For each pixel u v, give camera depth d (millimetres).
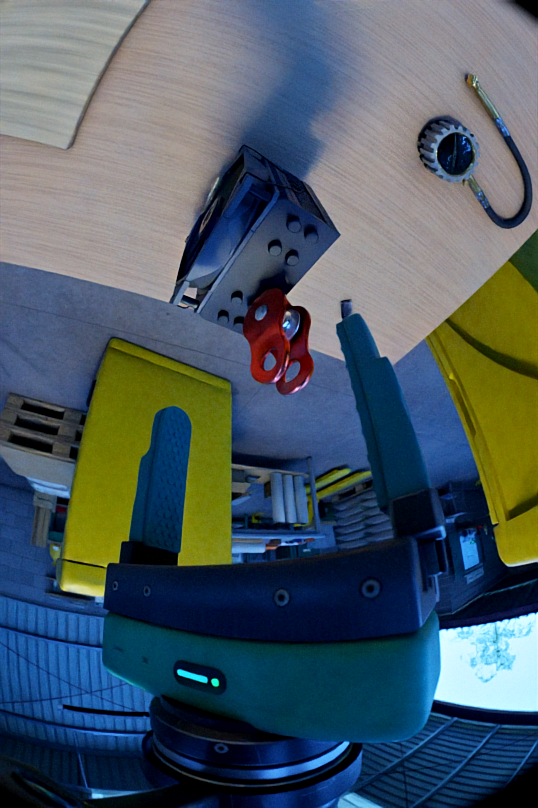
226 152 248
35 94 143
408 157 239
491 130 181
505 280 483
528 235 285
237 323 248
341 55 153
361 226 320
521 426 506
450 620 4516
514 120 156
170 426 153
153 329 1583
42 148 205
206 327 1595
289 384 196
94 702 2999
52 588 3823
